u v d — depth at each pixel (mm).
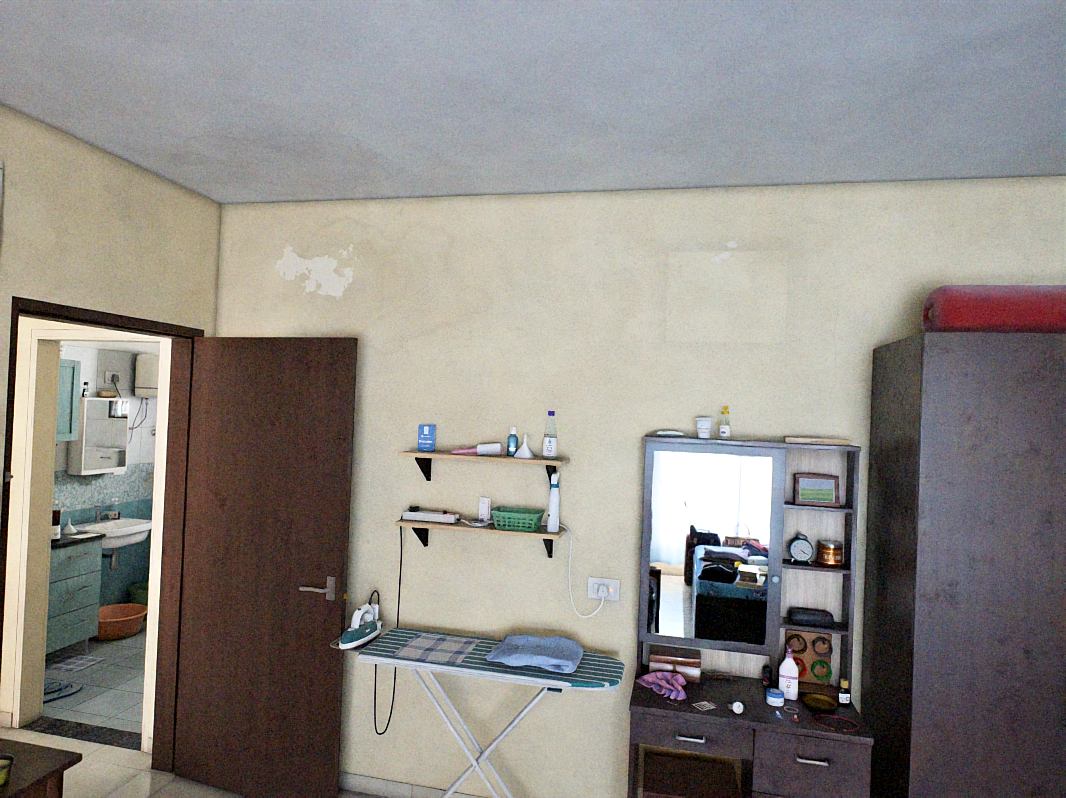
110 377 5179
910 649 2094
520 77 1943
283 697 2971
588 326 2920
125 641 4875
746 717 2350
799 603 2676
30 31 1801
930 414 2070
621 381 2882
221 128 2401
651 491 2683
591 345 2915
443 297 3074
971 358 2047
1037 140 2225
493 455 2924
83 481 4989
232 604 3081
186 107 2238
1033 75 1817
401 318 3118
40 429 3627
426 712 3051
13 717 3575
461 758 3009
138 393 5339
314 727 2911
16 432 3608
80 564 4495
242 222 3320
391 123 2299
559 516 2931
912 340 2185
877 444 2535
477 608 3007
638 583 2849
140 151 2663
